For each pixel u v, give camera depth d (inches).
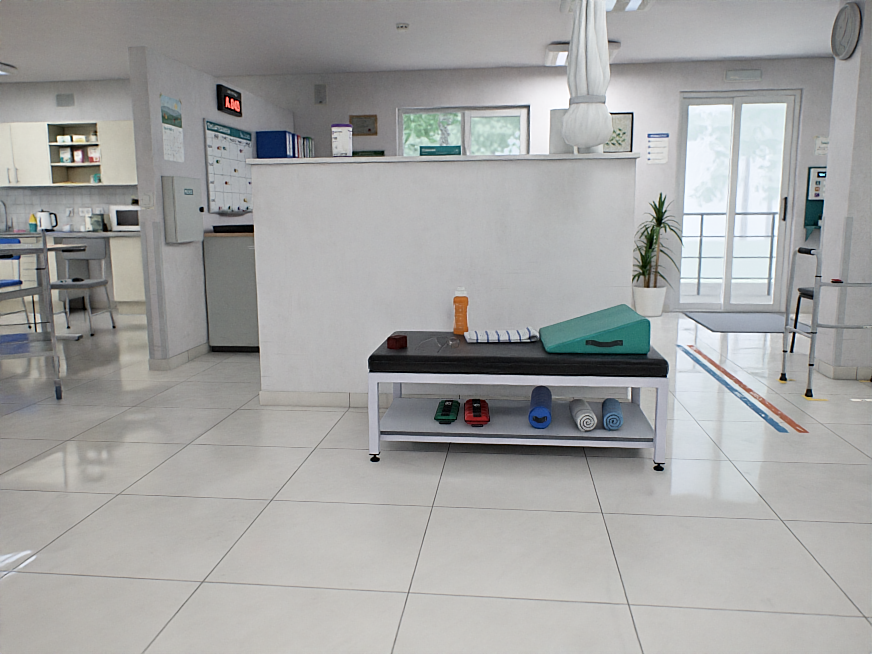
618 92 282.89
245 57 264.88
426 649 68.79
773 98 279.40
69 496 106.90
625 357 114.18
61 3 195.45
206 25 219.48
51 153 301.96
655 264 291.88
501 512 99.97
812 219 281.79
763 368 189.18
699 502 102.84
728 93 280.53
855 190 169.32
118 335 249.07
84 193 314.52
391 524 96.41
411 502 103.67
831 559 85.80
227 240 211.66
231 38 236.00
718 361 198.37
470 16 211.77
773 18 216.71
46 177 302.37
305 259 150.98
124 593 79.40
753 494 105.57
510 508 101.29
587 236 143.58
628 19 216.51
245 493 107.50
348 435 135.10
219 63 275.07
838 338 175.06
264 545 90.61
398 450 126.36
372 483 111.06
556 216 143.65
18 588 80.65
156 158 185.33
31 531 95.16
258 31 227.22
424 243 147.56
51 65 276.25
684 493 106.15
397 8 202.85
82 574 83.67
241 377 183.67
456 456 123.01
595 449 126.04
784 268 288.64
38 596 78.92
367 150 297.17
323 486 110.00
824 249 182.64
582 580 81.39
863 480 110.66
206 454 125.07
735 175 285.54
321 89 289.74
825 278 181.87
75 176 312.75
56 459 123.14
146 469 117.95
